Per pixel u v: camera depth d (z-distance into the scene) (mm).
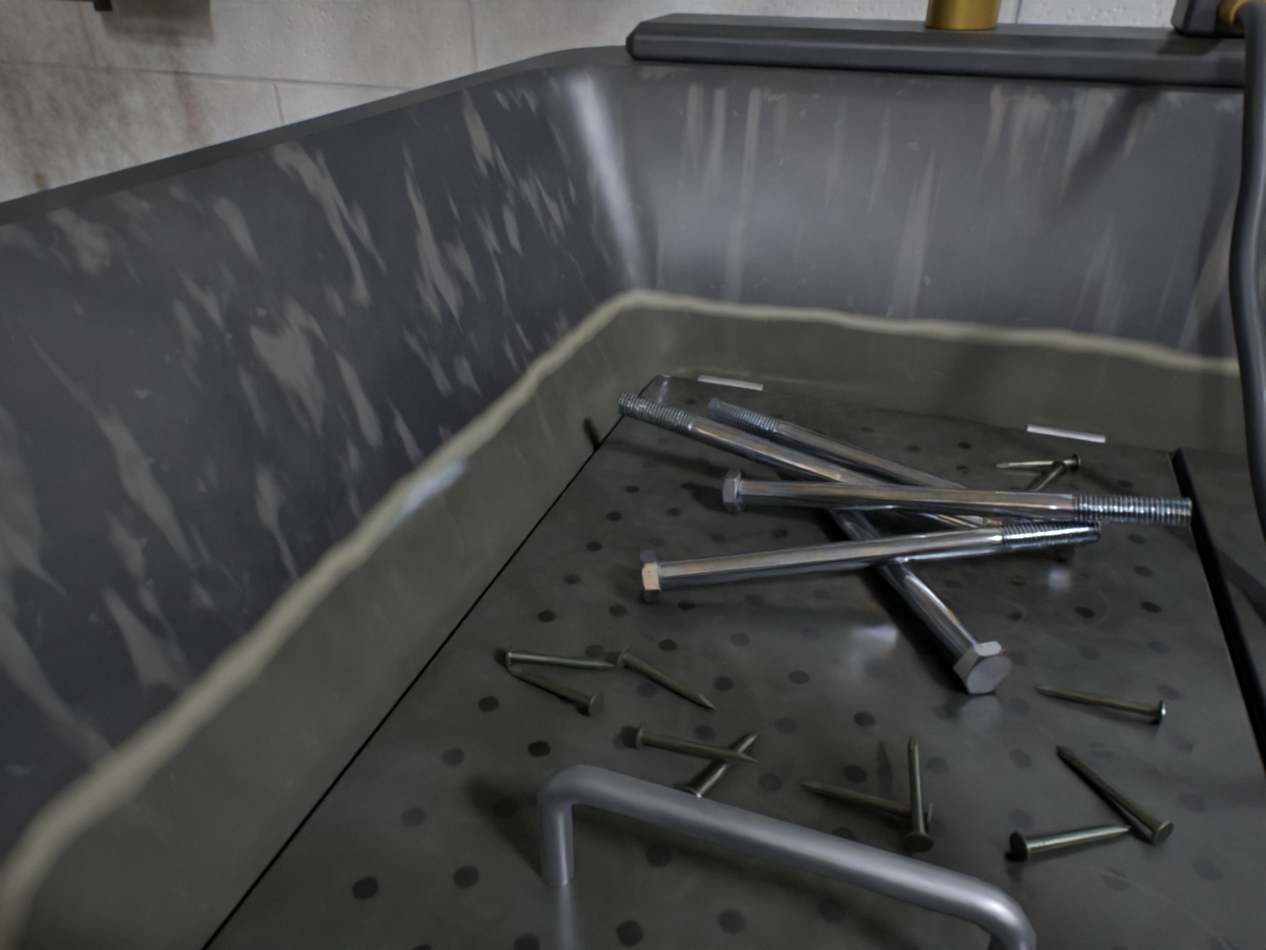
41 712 226
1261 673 341
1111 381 491
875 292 514
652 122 518
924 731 316
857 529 400
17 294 237
